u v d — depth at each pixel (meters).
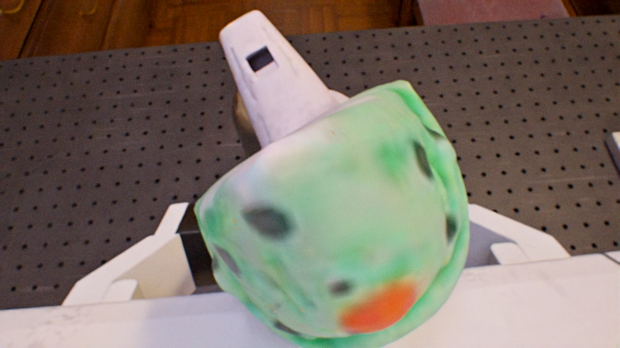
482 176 0.489
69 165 0.517
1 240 0.470
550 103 0.538
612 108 0.531
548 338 0.052
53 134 0.542
